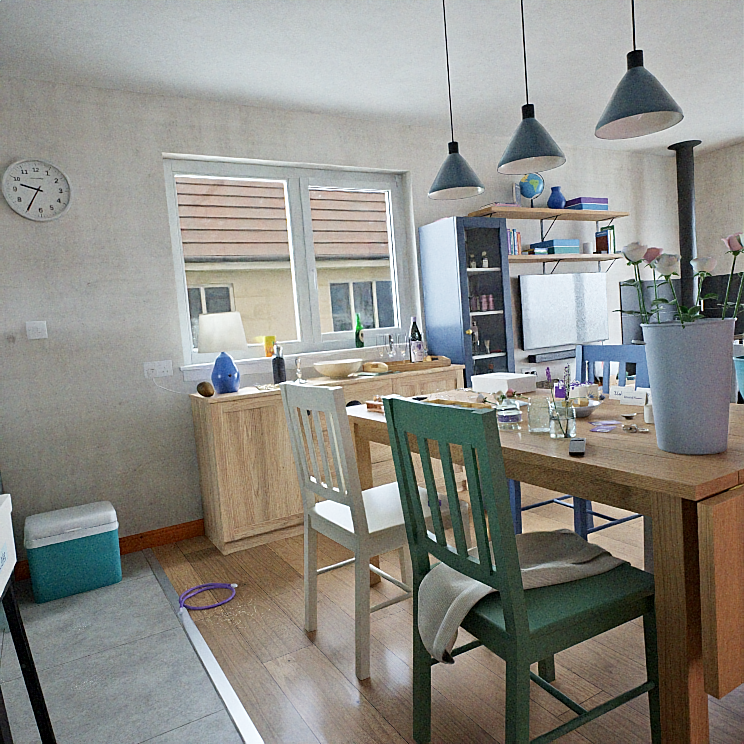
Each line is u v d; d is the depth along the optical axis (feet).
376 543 6.033
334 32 8.470
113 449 9.933
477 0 7.916
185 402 10.515
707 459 4.168
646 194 16.939
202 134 10.528
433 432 4.131
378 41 8.847
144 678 6.286
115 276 9.870
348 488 5.873
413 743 5.003
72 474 9.629
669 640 4.064
